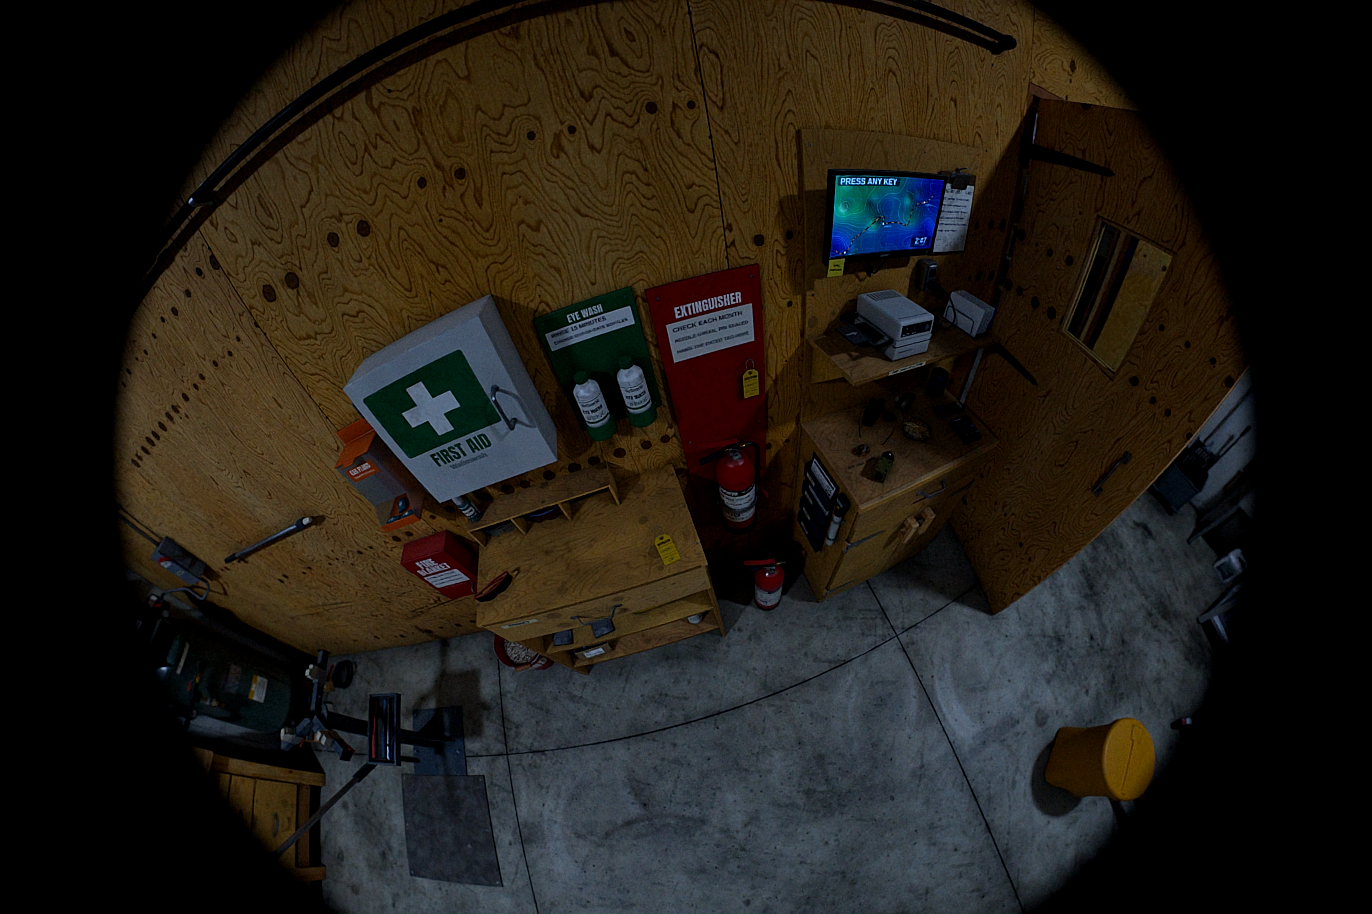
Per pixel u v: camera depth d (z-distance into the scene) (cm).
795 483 157.4
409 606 148.9
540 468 112.9
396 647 180.9
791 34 43.7
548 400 96.9
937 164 69.1
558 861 98.0
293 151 31.0
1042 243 78.5
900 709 126.6
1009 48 38.4
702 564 101.3
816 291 93.7
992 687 117.9
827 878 81.7
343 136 34.8
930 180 65.5
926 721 119.0
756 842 99.7
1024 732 97.0
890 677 138.2
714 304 89.5
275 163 30.2
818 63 49.1
